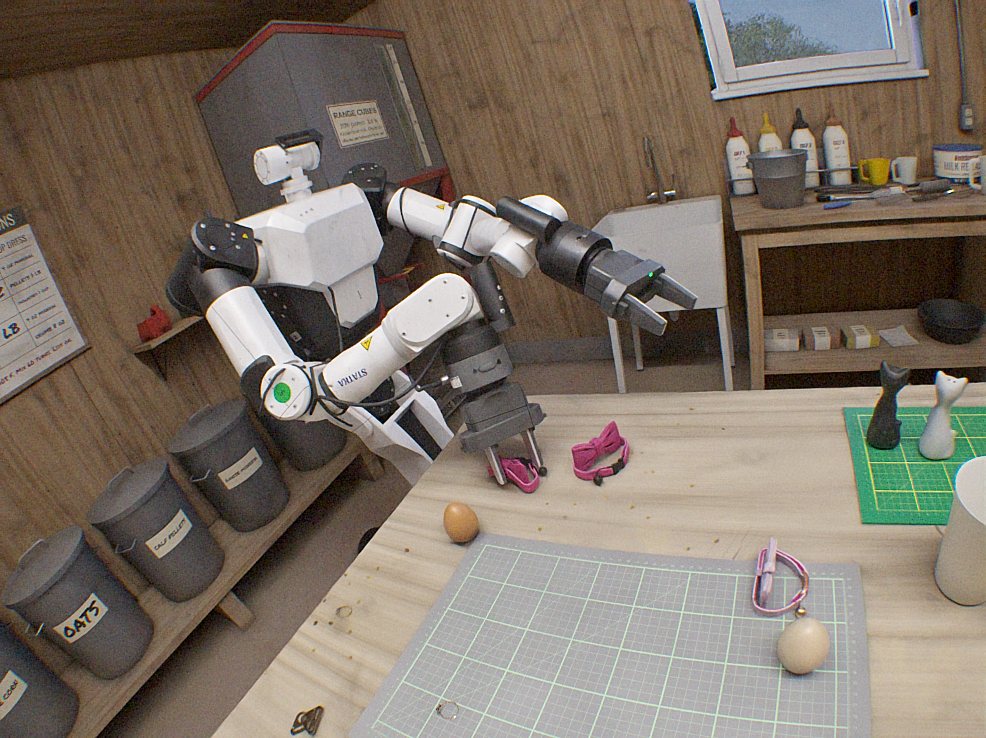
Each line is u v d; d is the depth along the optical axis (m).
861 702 0.242
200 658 1.440
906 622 0.278
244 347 0.611
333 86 1.682
